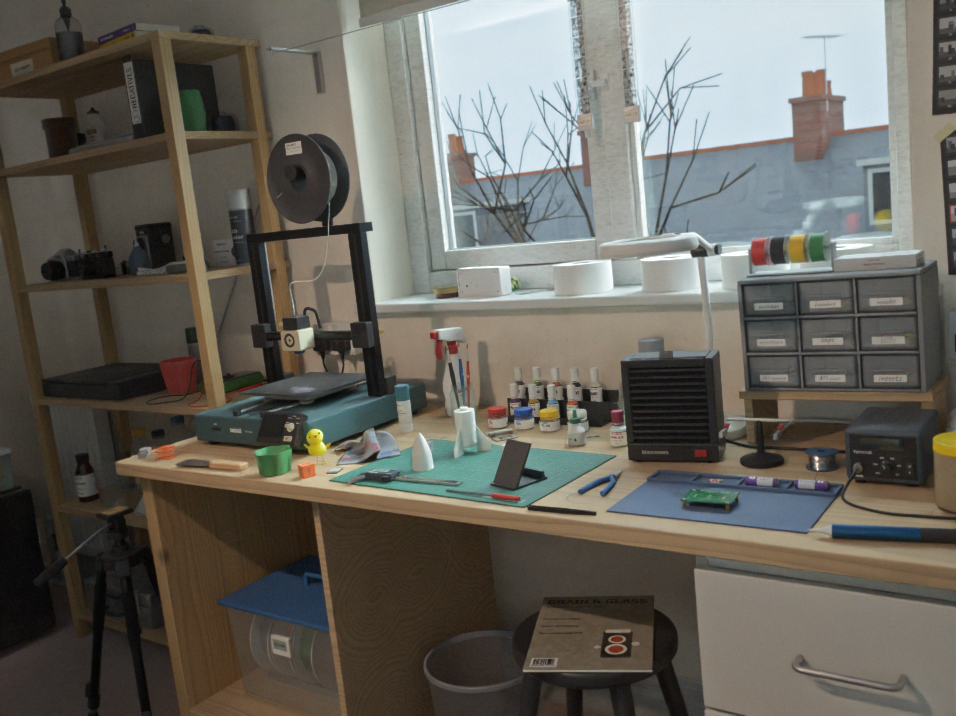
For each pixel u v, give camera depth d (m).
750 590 1.288
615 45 2.086
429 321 2.342
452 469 1.733
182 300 2.904
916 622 1.165
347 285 2.482
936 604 1.148
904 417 1.437
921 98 1.608
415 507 1.585
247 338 2.759
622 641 1.586
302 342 2.146
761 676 1.303
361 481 1.719
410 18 2.412
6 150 3.326
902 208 1.807
